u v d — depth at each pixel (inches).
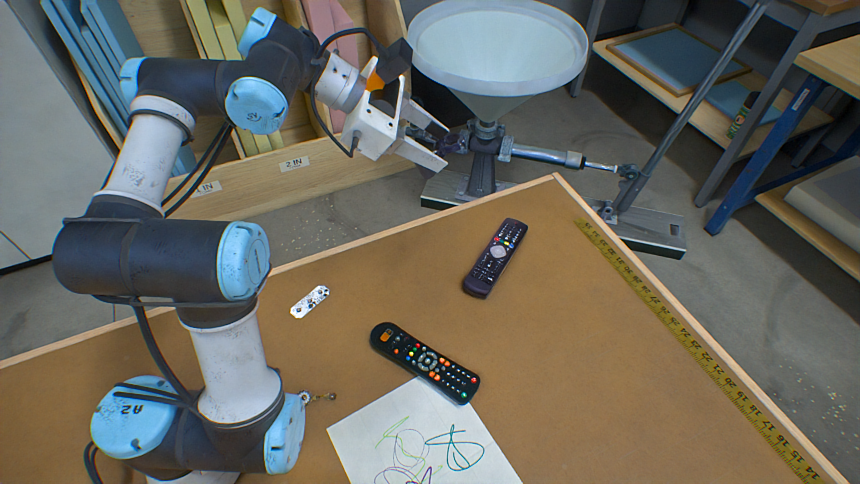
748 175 69.70
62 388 29.60
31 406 28.85
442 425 28.39
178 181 70.18
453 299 34.17
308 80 23.11
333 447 27.52
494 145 72.44
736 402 29.51
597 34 112.72
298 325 32.66
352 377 30.28
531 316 33.33
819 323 68.91
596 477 26.65
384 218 81.26
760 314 69.78
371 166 84.77
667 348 31.86
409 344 30.85
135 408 20.76
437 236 38.00
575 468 26.94
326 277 35.29
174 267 16.10
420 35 63.26
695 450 27.65
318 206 82.91
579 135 96.69
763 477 26.75
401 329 31.74
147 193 18.21
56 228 68.73
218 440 20.06
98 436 19.99
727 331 67.89
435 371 29.79
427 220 39.17
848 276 74.45
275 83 20.06
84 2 54.11
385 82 23.45
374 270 35.75
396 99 24.66
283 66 20.89
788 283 73.45
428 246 37.32
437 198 81.01
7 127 56.91
